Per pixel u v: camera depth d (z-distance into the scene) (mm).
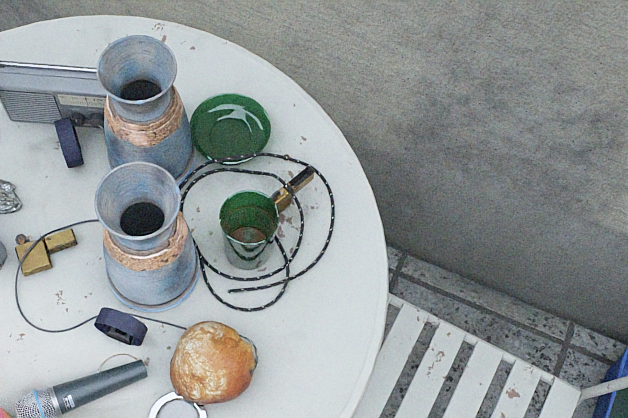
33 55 1114
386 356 1248
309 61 1344
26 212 1029
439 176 1474
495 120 1268
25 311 981
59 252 1009
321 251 1005
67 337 969
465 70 1198
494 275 1711
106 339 968
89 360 959
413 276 1774
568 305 1684
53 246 997
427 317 1271
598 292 1586
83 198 1036
